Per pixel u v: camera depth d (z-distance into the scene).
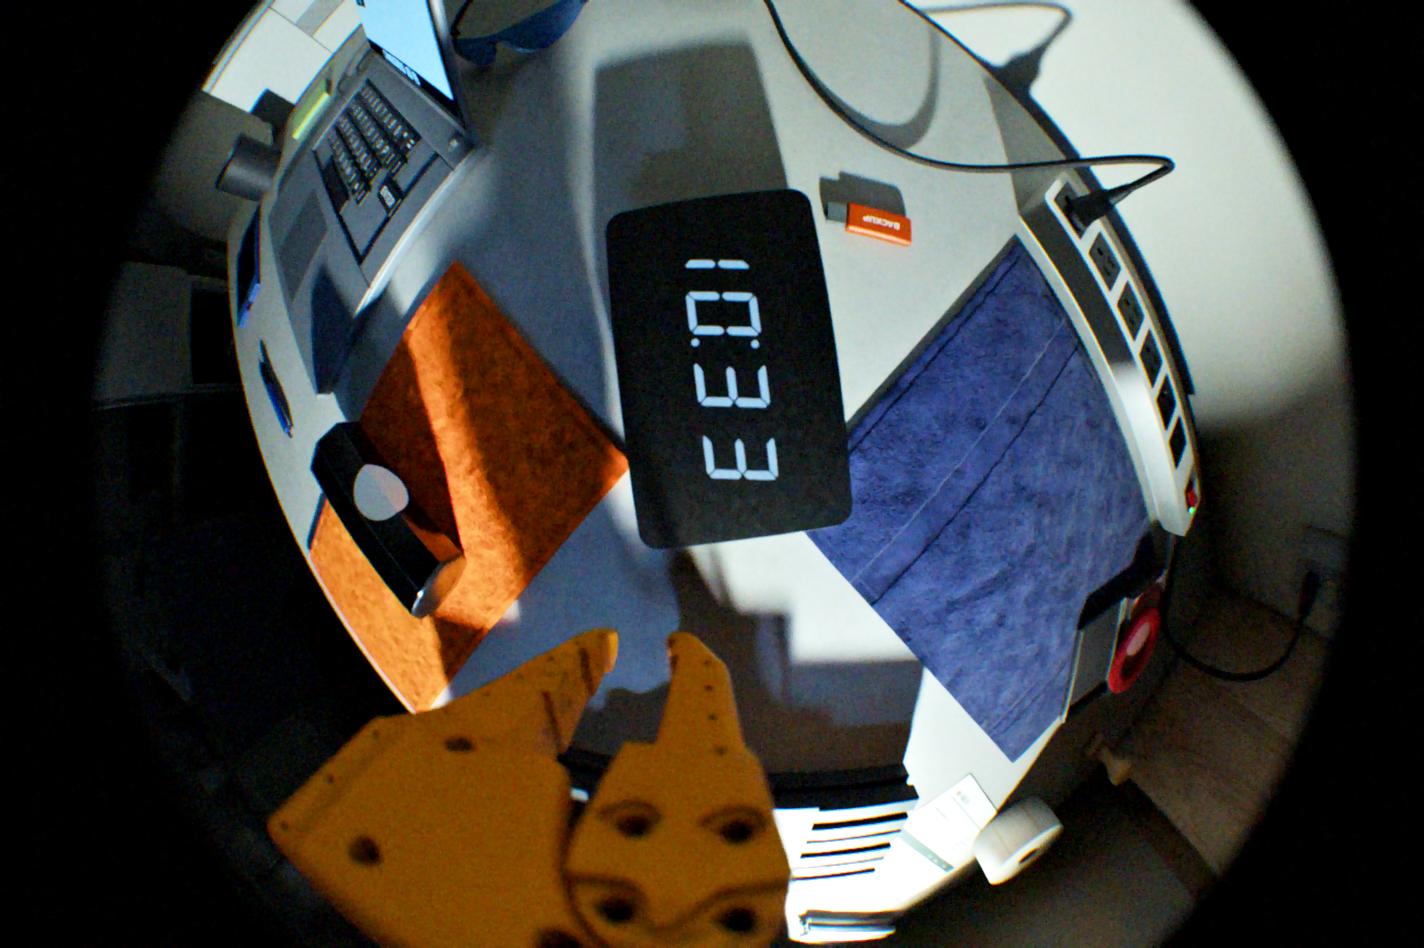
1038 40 0.121
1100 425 0.210
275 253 0.187
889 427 0.214
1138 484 0.216
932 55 0.184
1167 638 0.215
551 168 0.202
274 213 0.180
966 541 0.220
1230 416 0.154
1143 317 0.170
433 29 0.085
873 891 0.267
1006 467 0.215
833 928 0.257
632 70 0.193
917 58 0.185
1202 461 0.220
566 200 0.205
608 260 0.171
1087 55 0.094
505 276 0.210
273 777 0.528
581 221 0.207
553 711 0.068
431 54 0.107
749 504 0.180
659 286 0.172
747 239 0.169
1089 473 0.214
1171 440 0.178
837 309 0.210
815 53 0.189
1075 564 0.222
